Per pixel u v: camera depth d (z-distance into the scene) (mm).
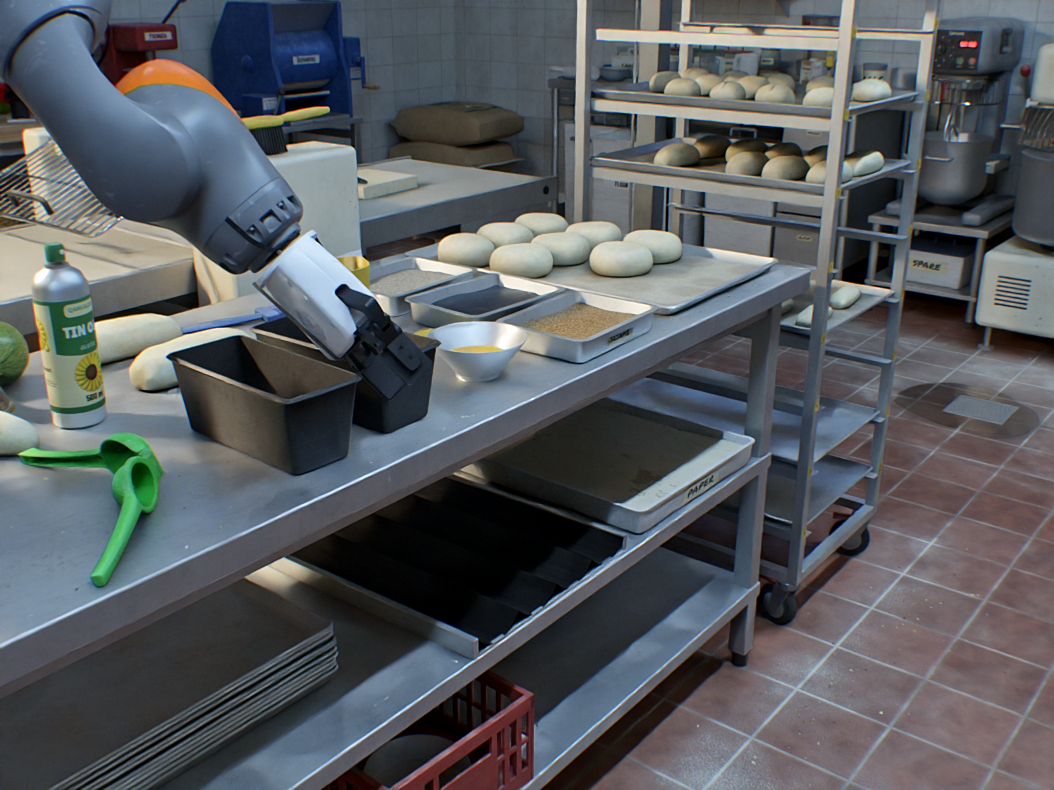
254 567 1210
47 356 1338
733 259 2131
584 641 2133
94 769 1225
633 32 2356
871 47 5133
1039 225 4132
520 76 6419
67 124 938
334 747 1388
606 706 1945
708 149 2596
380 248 5963
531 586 1716
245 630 1506
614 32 2385
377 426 1356
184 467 1266
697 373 2969
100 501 1186
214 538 1109
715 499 2072
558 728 1889
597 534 1864
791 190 2259
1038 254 4188
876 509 2796
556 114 5508
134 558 1071
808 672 2375
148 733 1274
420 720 1887
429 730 1862
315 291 999
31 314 1843
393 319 1800
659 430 2262
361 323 1028
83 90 930
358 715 1447
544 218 2277
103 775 1241
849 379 4065
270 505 1177
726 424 2651
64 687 1386
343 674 1531
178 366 1325
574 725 1896
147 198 953
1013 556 2843
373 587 1737
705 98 2303
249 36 5078
